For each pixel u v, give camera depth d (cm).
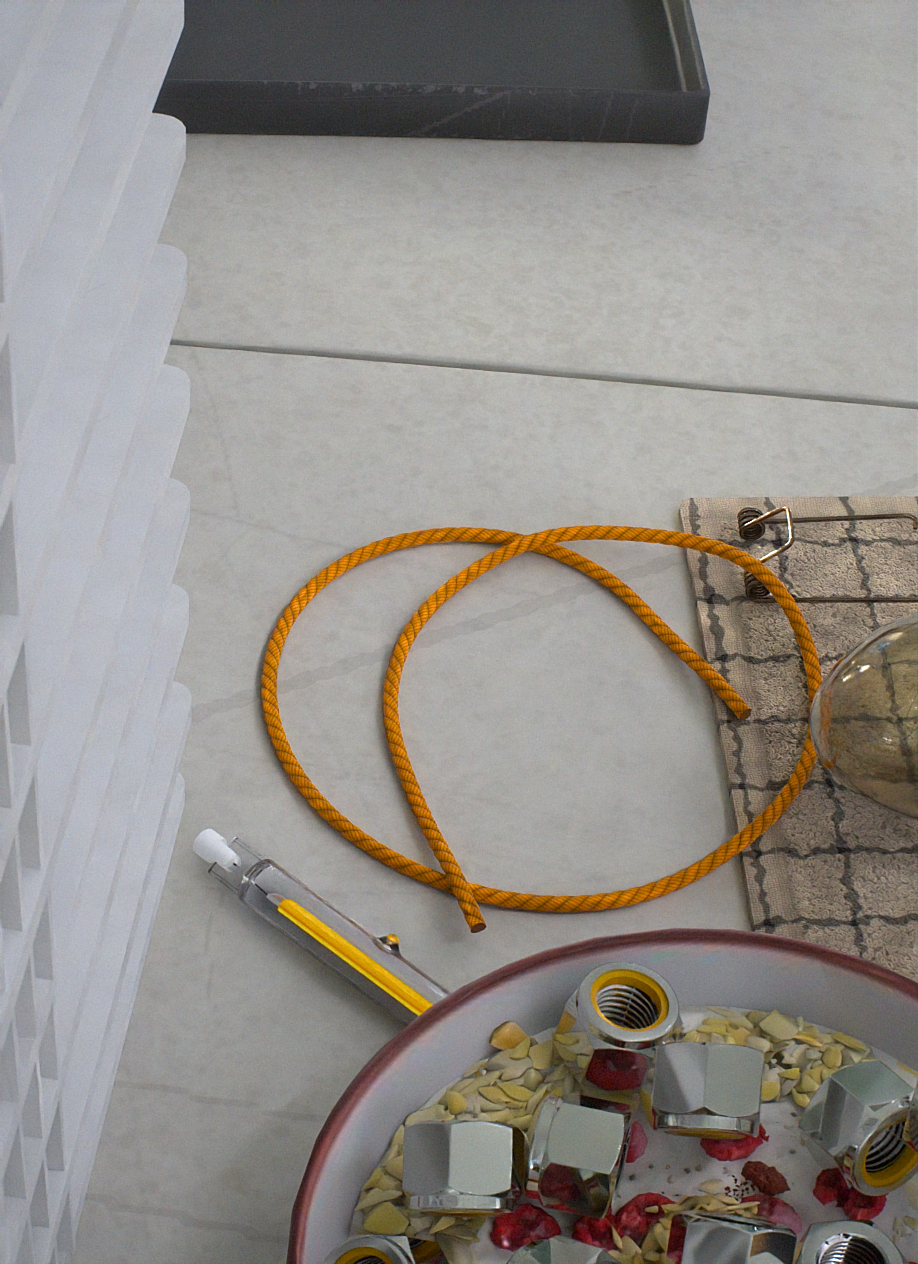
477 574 77.0
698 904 69.1
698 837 70.7
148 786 61.8
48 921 48.7
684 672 75.0
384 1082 60.2
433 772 72.0
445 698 74.0
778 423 82.7
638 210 90.1
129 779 57.7
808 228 89.9
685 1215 54.9
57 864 51.9
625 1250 57.9
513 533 78.1
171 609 61.4
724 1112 57.7
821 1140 57.8
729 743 72.7
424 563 77.7
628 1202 58.8
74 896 51.3
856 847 70.2
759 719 73.3
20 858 47.5
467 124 92.1
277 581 77.0
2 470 40.9
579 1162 57.1
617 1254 57.5
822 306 86.9
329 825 70.6
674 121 92.1
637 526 79.1
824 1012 62.3
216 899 68.7
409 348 84.5
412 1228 58.3
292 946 67.7
